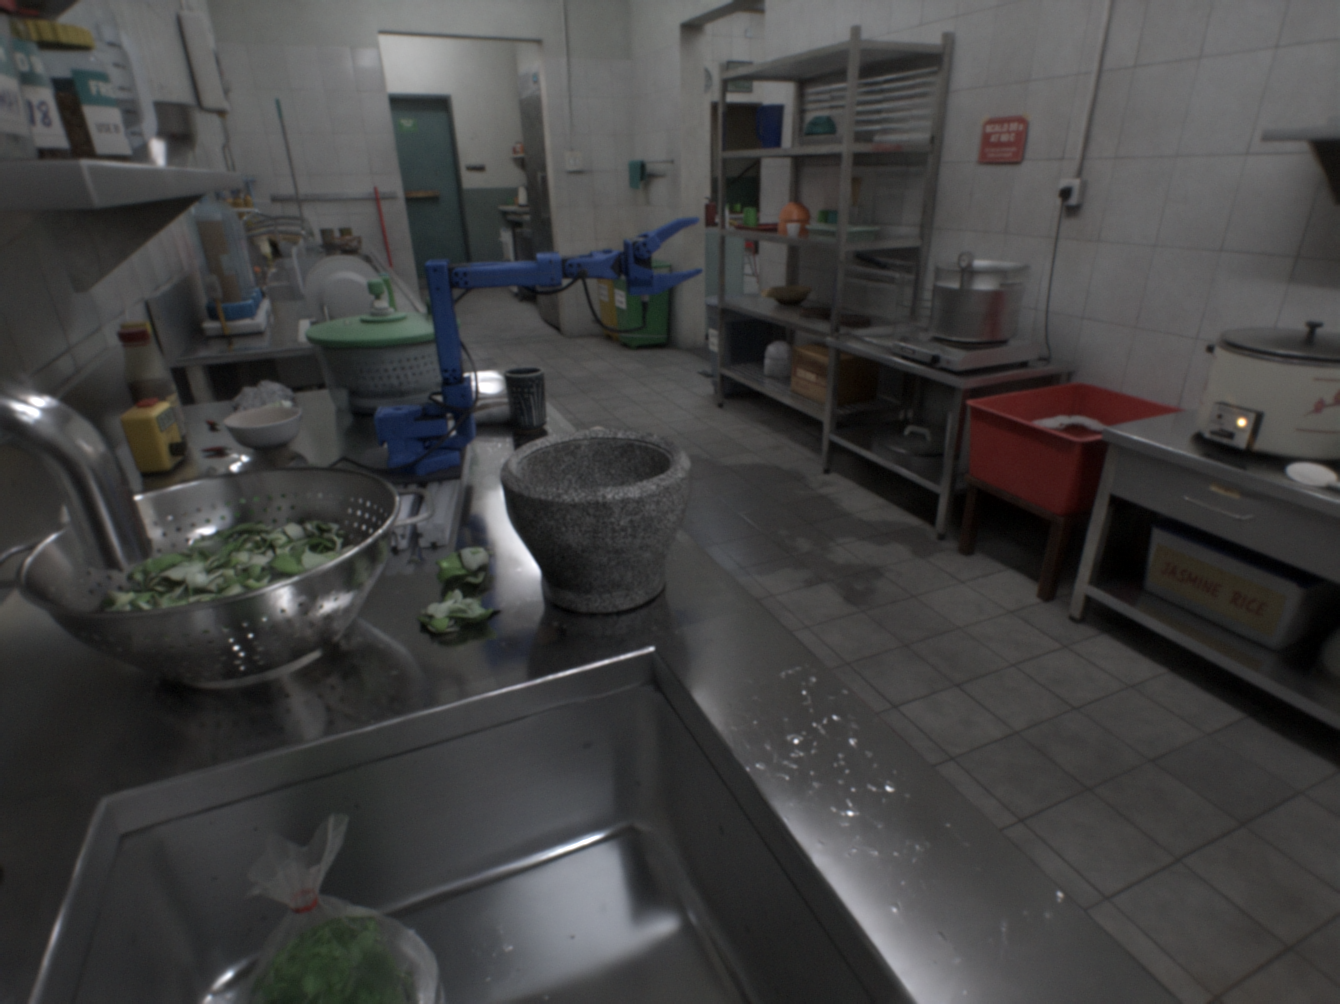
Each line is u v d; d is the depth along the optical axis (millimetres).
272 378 3837
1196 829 1507
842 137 3055
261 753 538
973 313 2492
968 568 2502
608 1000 561
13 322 942
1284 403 1664
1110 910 1346
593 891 646
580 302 6069
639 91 5514
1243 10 1971
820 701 581
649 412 4192
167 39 2662
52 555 602
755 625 680
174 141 1069
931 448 2975
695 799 615
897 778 506
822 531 2778
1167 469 1836
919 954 393
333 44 4774
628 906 633
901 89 3132
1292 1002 1193
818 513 2923
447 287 881
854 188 3312
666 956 592
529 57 7861
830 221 3464
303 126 4869
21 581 541
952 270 2488
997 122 2722
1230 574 1860
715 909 613
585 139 5619
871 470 3332
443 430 957
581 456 770
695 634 668
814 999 471
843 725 555
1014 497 2311
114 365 1241
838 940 428
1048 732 1772
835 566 2530
